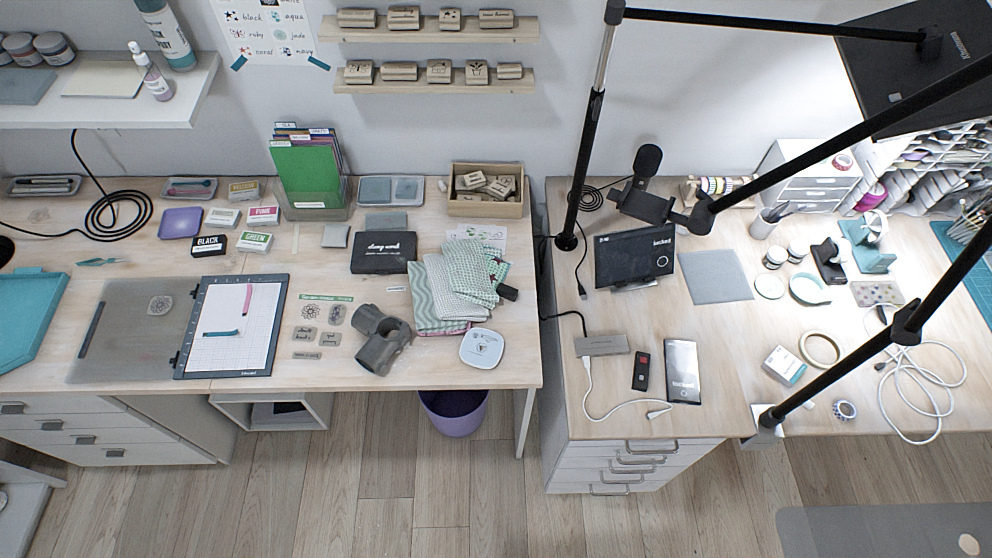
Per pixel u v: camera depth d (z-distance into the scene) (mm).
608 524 1686
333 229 1307
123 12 1048
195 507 1688
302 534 1653
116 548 1622
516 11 1066
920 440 1849
